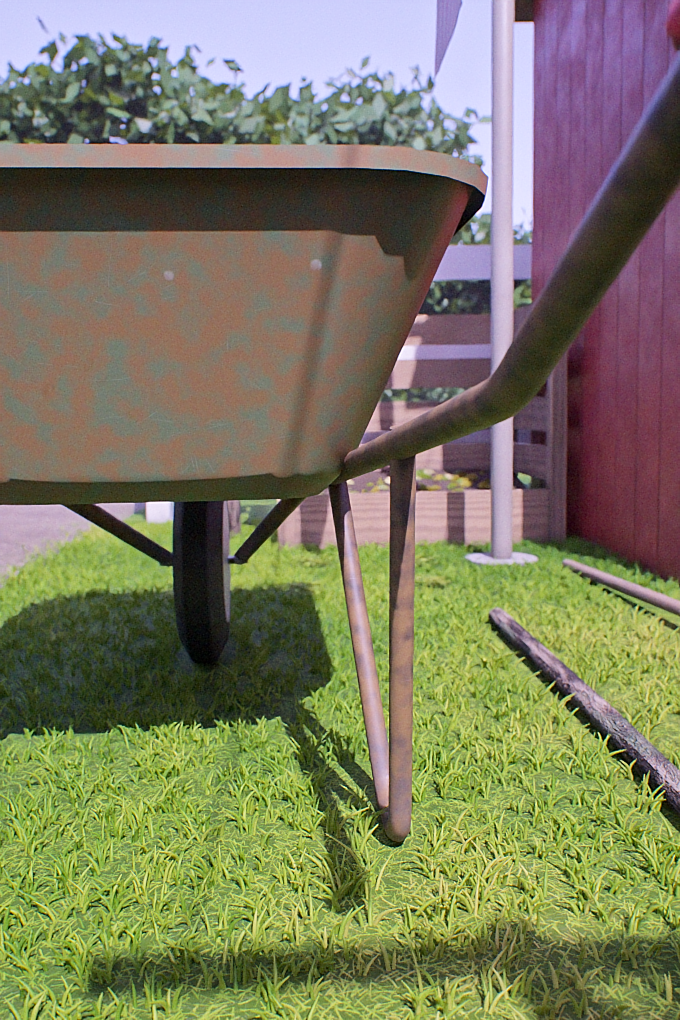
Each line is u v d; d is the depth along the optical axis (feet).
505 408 1.554
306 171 2.230
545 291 1.308
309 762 3.402
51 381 2.478
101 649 5.060
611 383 8.064
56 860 2.625
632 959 2.119
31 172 2.185
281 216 2.284
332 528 8.963
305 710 3.896
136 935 2.228
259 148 2.163
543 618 5.576
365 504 8.948
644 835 2.686
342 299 2.424
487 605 5.978
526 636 4.849
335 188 2.257
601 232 1.147
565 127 9.272
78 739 3.604
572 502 9.314
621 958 2.157
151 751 3.546
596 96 8.297
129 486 2.709
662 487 6.969
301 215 2.287
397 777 2.592
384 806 2.884
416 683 4.246
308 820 2.808
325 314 2.438
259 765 3.246
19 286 2.331
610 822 2.779
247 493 2.783
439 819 2.851
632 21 7.376
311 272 2.368
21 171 2.182
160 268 2.333
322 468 2.741
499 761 3.392
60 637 5.361
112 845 2.703
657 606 5.659
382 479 10.570
